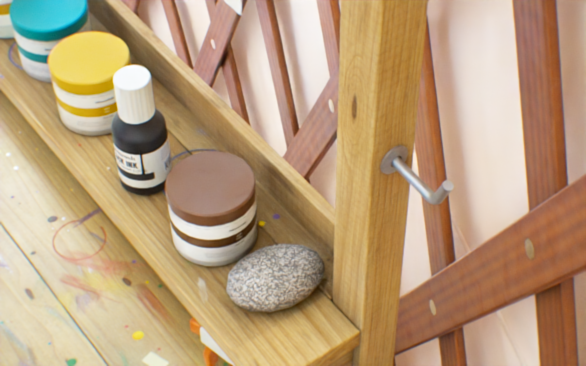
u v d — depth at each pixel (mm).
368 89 764
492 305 952
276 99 1611
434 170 1068
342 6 744
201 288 982
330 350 940
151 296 1440
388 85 762
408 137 816
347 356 983
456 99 1059
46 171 1588
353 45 755
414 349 1374
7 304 1433
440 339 1166
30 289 1449
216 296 977
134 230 1027
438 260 1116
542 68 784
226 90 1964
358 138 807
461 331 1115
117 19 1176
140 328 1407
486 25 950
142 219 1036
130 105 981
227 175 976
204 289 982
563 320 833
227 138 1079
